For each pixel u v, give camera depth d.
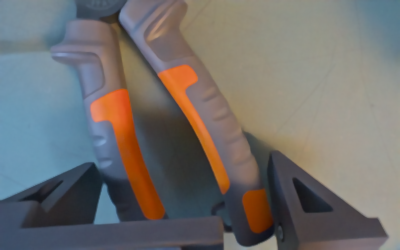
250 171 0.120
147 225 0.077
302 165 0.148
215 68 0.138
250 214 0.120
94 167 0.130
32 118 0.140
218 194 0.149
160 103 0.140
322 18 0.136
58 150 0.143
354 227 0.100
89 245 0.074
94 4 0.117
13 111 0.139
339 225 0.101
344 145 0.146
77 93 0.139
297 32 0.137
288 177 0.118
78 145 0.143
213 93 0.119
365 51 0.139
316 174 0.149
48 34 0.134
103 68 0.115
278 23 0.136
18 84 0.137
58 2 0.132
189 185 0.148
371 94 0.142
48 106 0.139
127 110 0.123
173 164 0.146
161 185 0.147
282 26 0.136
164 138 0.143
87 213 0.119
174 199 0.149
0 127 0.140
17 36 0.134
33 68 0.136
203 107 0.116
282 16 0.135
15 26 0.133
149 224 0.077
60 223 0.097
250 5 0.134
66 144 0.143
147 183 0.124
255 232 0.120
